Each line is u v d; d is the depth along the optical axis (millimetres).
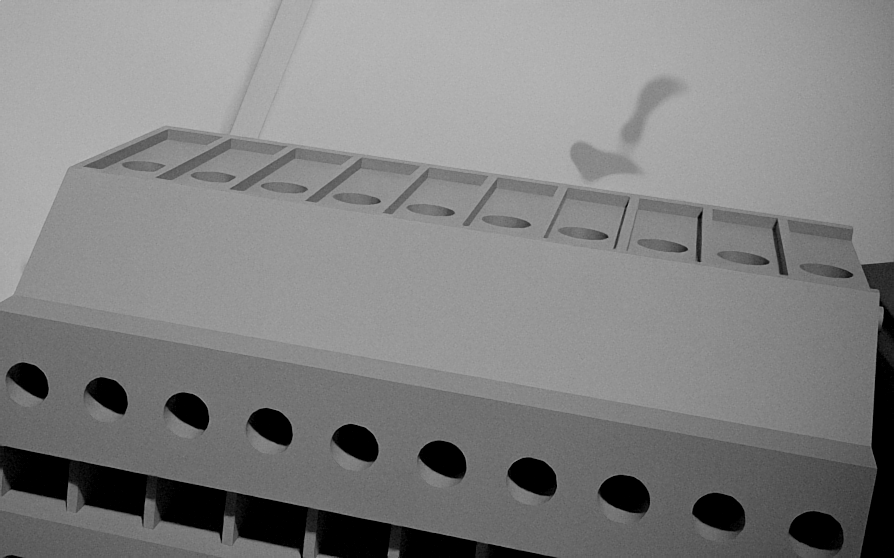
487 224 119
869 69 133
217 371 106
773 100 136
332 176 126
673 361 105
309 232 114
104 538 111
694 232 124
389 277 111
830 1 133
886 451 107
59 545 112
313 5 145
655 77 138
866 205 136
